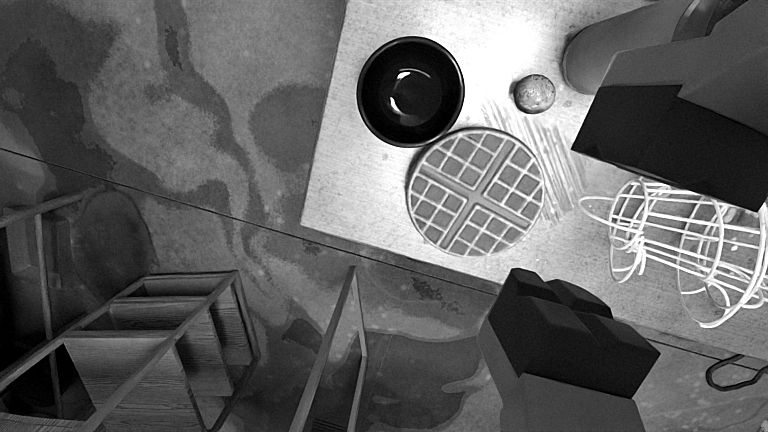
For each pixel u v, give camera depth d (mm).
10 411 2130
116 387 1291
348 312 1641
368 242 534
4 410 1030
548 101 411
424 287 1555
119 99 1402
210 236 1576
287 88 1323
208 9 1255
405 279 1551
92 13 1298
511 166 435
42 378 1978
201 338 1453
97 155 1496
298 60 1285
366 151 488
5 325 1911
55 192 1581
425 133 435
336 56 450
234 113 1376
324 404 1858
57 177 1553
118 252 1658
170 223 1575
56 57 1368
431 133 425
